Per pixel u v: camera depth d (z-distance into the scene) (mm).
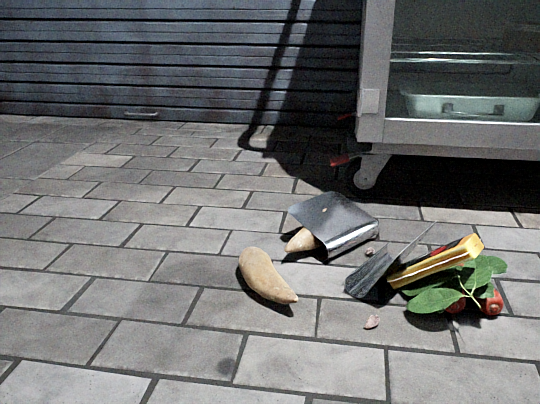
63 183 1273
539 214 1091
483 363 668
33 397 617
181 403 608
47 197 1188
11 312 778
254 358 680
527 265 899
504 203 1147
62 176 1319
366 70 985
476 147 1039
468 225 1047
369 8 937
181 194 1201
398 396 615
